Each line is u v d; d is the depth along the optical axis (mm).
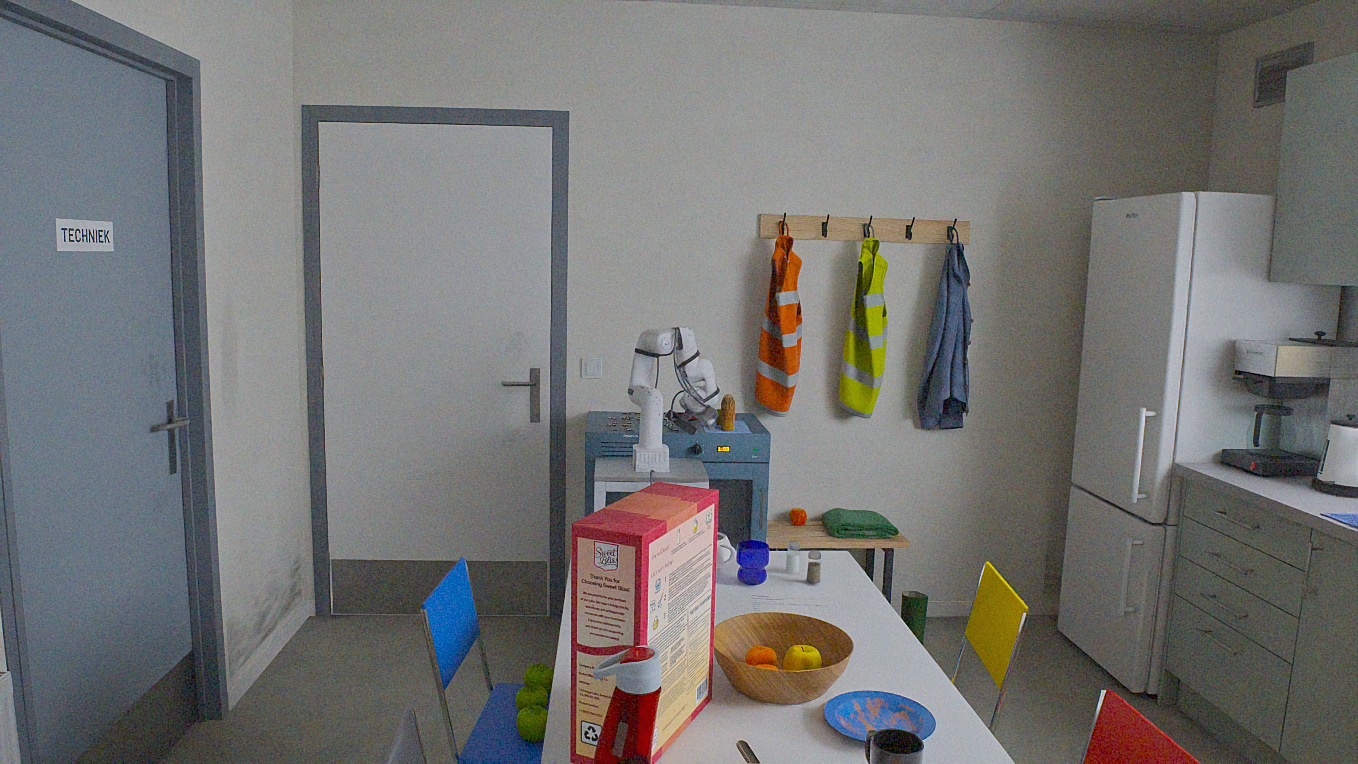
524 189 3689
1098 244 3539
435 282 3716
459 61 3613
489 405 3798
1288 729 2569
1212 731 3010
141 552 2591
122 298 2471
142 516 2597
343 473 3798
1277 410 2928
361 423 3774
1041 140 3802
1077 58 3765
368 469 3802
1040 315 3904
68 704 2215
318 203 3644
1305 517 2487
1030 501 4015
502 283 3734
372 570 3860
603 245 3747
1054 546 4052
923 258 3838
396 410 3776
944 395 3726
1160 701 3215
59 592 2184
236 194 3070
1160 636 3209
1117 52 3772
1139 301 3249
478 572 3890
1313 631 2489
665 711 1510
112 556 2433
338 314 3708
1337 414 2888
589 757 1464
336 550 3840
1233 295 3054
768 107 3714
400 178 3652
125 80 2448
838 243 3807
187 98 2700
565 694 1718
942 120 3765
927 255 3838
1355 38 3038
